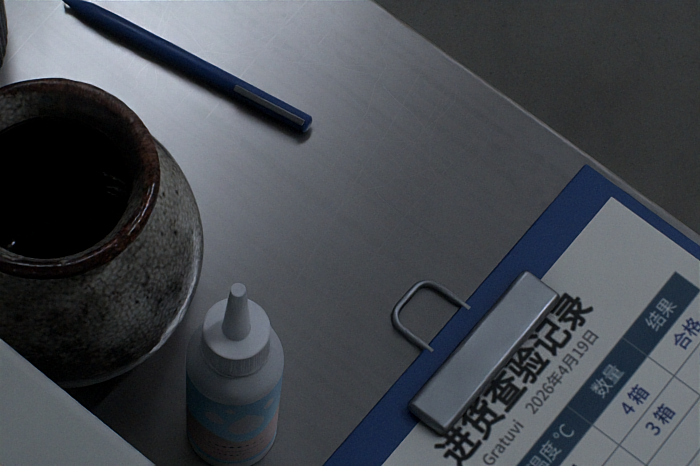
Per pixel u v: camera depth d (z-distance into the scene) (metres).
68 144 0.861
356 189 0.913
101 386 0.860
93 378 0.807
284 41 0.944
